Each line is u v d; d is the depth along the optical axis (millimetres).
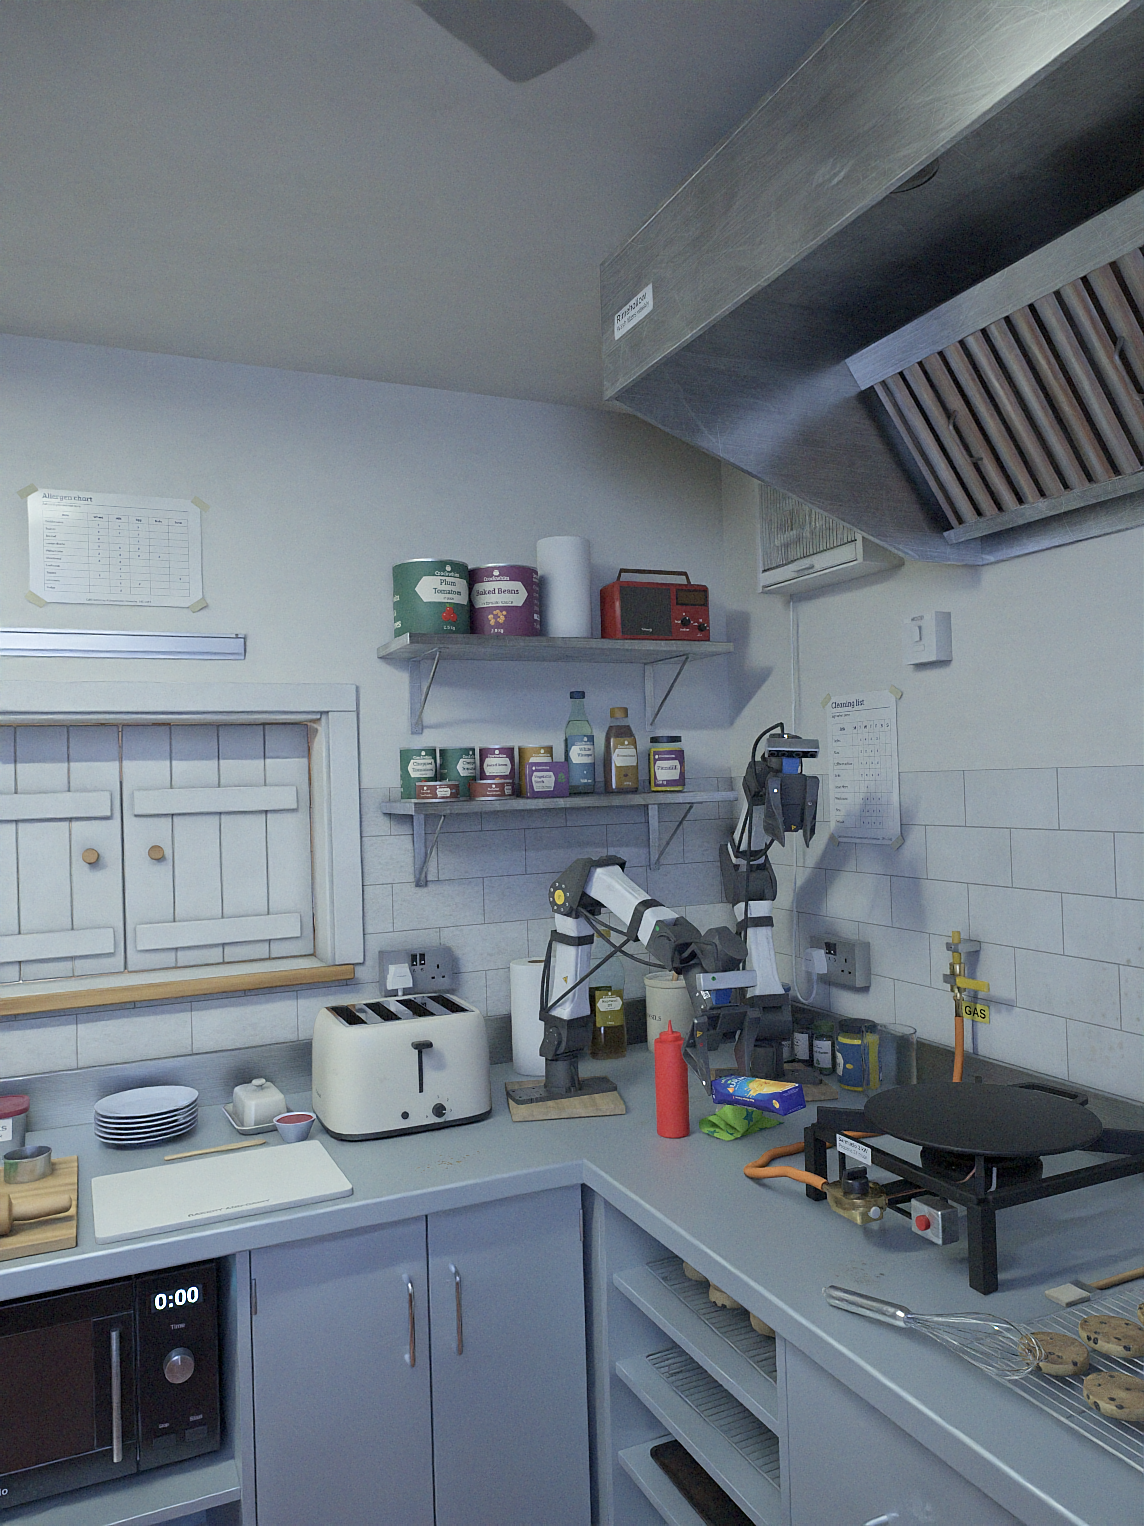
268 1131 1889
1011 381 1544
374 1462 1584
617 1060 2301
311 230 1631
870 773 2120
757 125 1191
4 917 2053
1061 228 1471
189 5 1157
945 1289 1244
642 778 2482
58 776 2097
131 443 2045
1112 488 1508
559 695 2400
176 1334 1558
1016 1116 1428
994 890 1841
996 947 1840
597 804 2164
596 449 2454
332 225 1618
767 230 1178
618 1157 1711
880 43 1008
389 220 1609
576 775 2293
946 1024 1951
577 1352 1723
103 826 2128
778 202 1159
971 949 1862
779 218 1158
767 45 1248
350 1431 1570
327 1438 1557
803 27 1220
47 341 1989
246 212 1574
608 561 2460
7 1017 1933
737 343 1638
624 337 1489
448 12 1179
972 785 1881
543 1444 1695
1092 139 1263
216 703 2085
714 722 2566
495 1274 1669
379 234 1649
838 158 1067
